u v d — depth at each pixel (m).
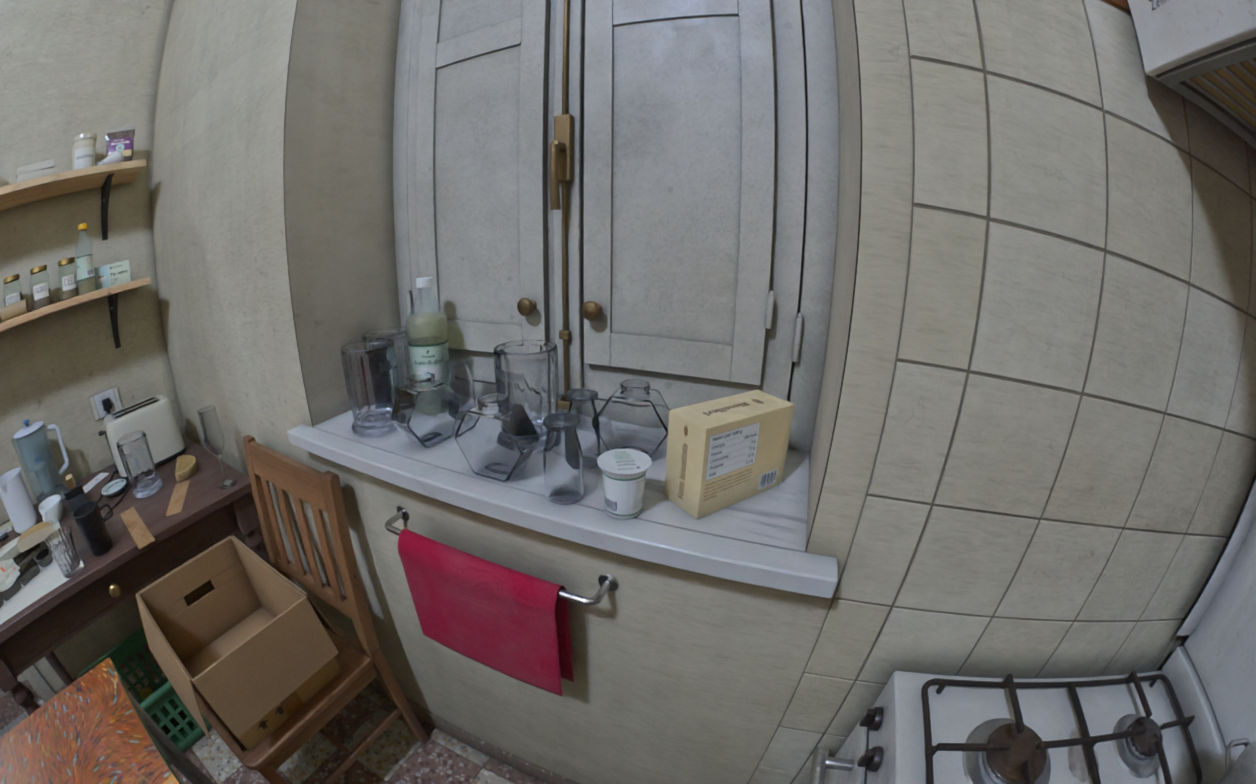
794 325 0.691
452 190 0.836
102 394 0.953
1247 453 0.178
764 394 0.643
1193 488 0.245
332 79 0.677
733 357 0.729
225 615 0.833
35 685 0.502
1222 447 0.209
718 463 0.559
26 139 0.432
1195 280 0.201
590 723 0.790
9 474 0.535
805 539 0.524
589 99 0.674
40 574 0.461
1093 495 0.328
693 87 0.612
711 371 0.751
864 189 0.362
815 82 0.552
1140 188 0.215
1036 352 0.330
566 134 0.698
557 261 0.799
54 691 0.585
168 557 0.781
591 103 0.675
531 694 0.829
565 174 0.723
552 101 0.714
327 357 0.841
